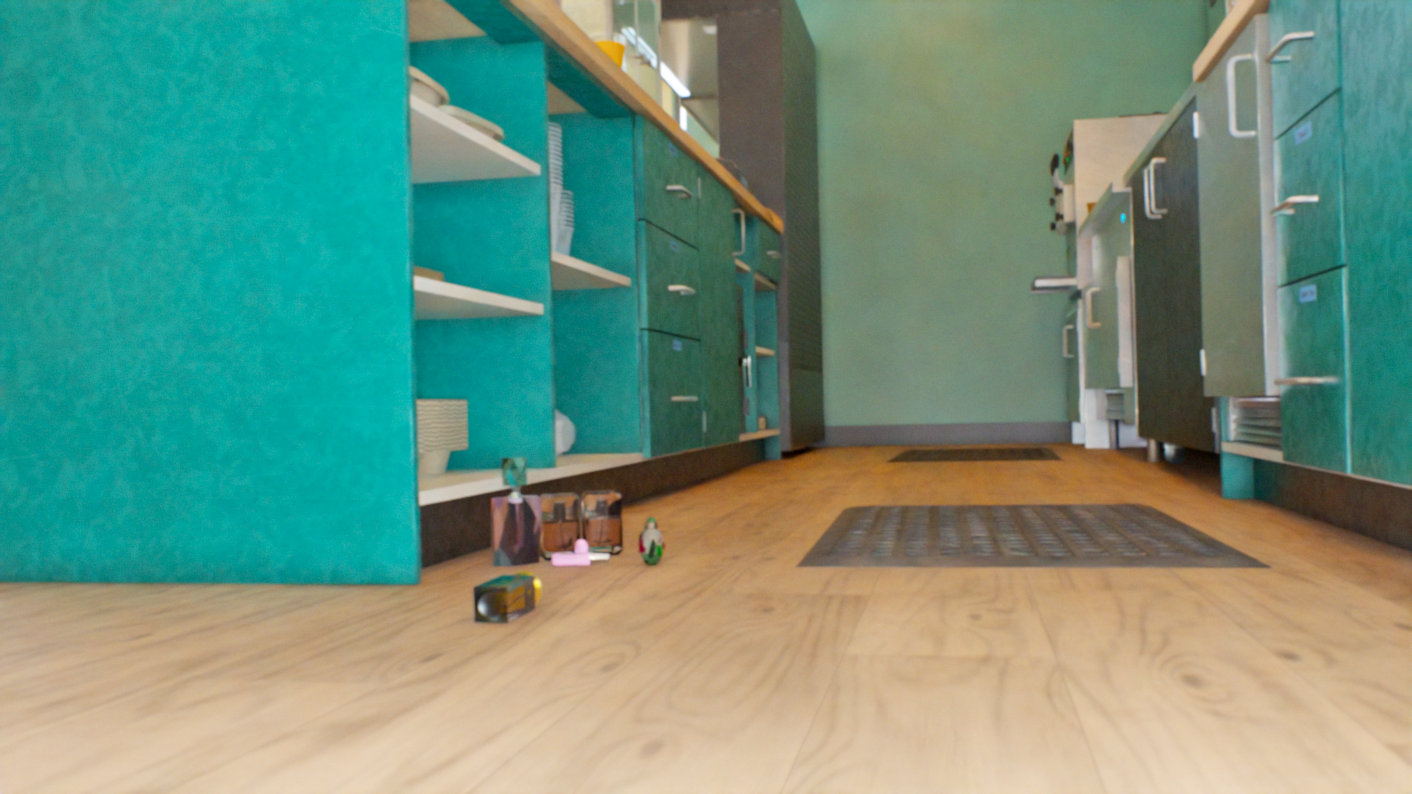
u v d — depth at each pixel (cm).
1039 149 594.4
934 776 74.4
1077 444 567.7
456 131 181.2
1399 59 147.4
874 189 610.1
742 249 384.1
